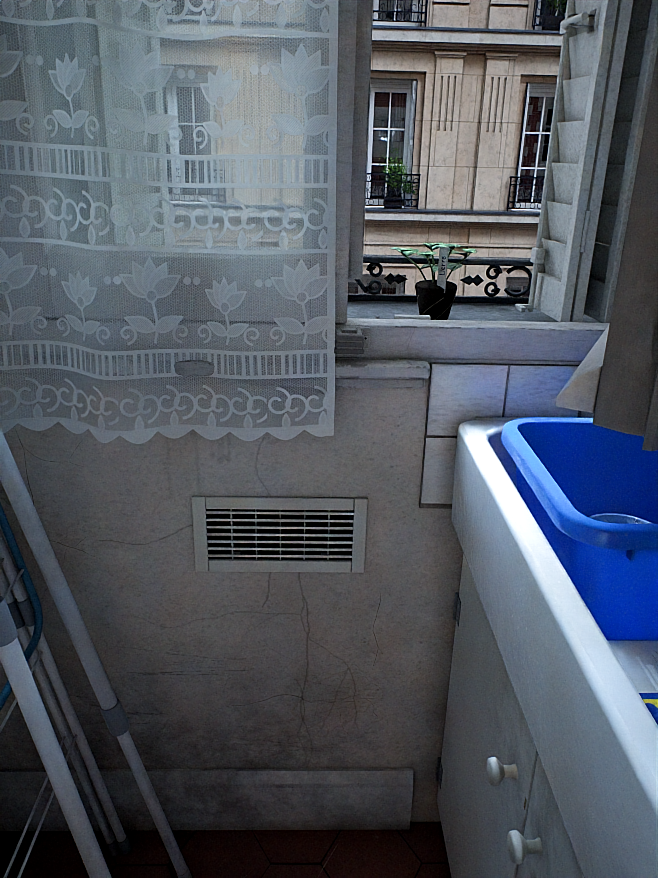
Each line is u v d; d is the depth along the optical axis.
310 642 1.180
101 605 1.143
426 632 1.178
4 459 0.909
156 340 0.944
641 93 0.999
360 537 1.100
